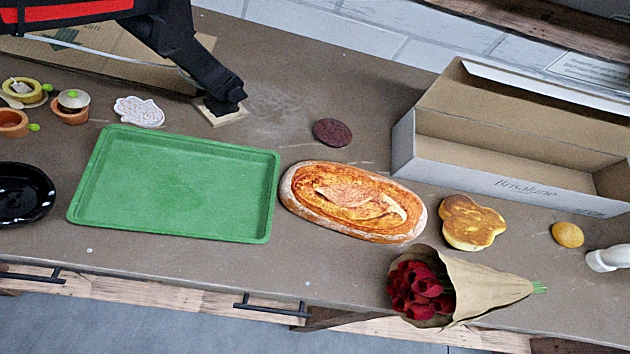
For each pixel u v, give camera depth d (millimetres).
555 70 1138
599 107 868
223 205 792
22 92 770
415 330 1481
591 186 1122
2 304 1361
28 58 824
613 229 1067
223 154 838
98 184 743
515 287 791
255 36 1055
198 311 1310
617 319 923
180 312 1494
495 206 992
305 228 820
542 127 978
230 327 1516
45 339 1344
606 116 937
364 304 775
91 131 797
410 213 799
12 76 809
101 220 714
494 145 1058
